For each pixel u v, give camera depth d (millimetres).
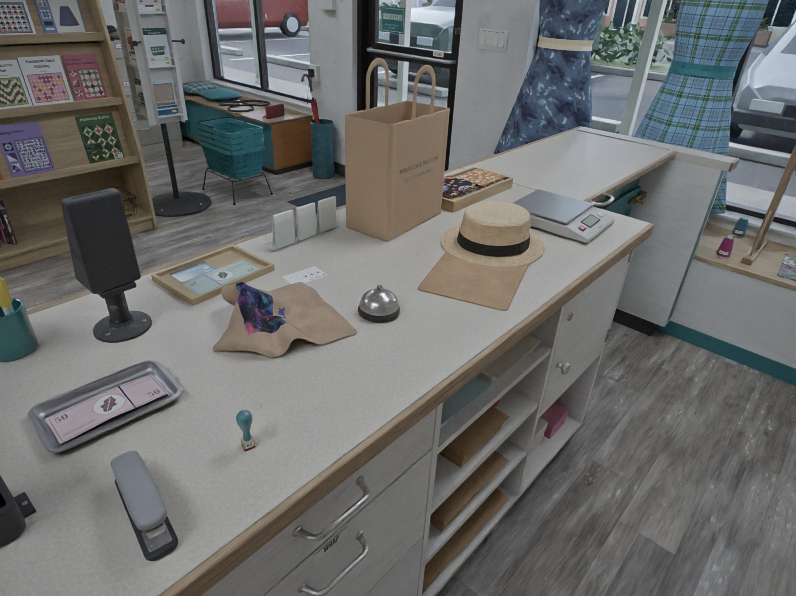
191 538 630
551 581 1554
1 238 3053
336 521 790
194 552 615
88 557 605
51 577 583
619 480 1885
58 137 3035
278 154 4497
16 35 2720
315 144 4398
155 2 3198
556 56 2698
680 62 2385
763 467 1967
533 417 1507
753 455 2016
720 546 1677
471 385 1205
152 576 589
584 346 1606
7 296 870
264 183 4383
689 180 2283
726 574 1596
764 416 2206
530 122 2846
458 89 3550
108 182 3520
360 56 4079
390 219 1338
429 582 1386
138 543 622
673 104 2433
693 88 2367
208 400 834
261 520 654
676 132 2444
